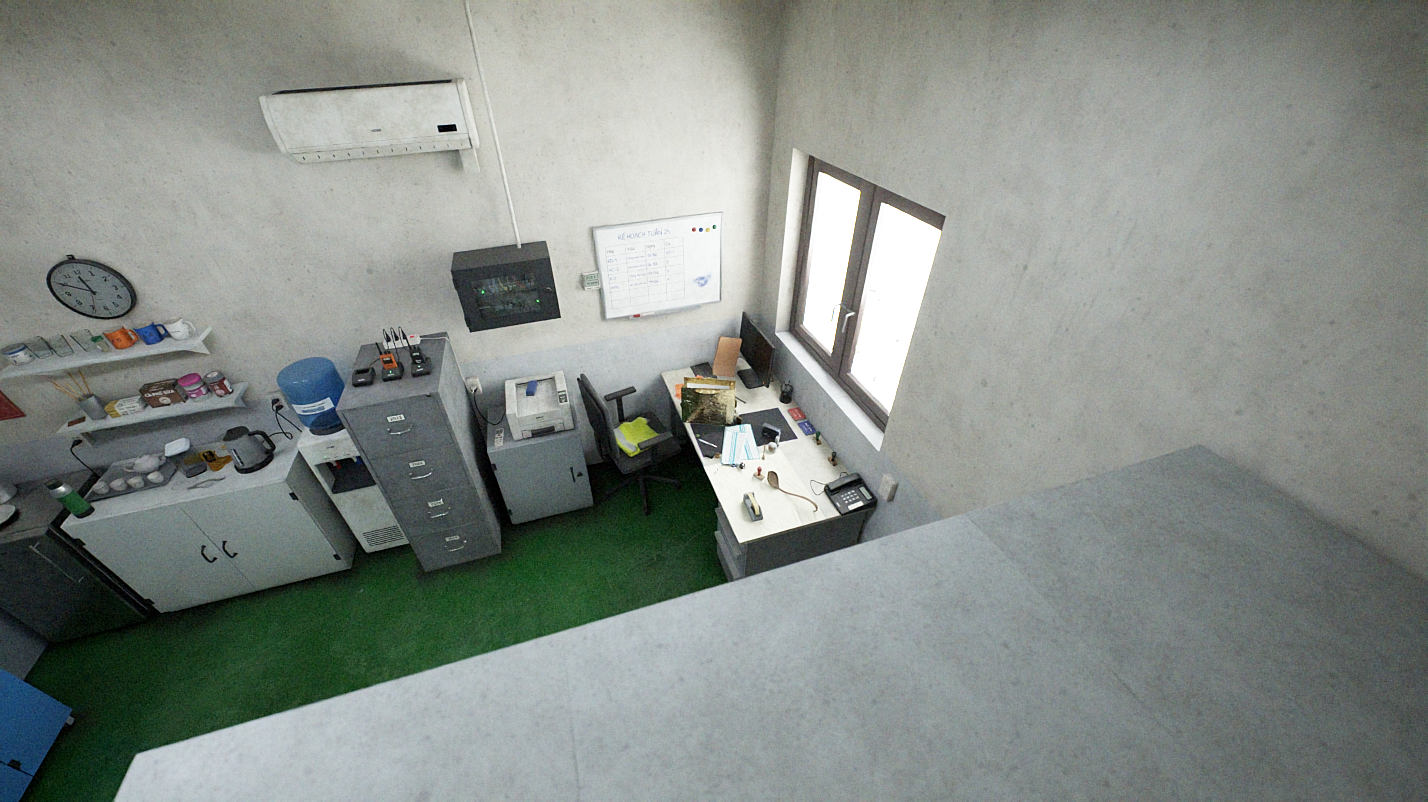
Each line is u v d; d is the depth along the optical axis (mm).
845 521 2662
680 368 3671
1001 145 1540
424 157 2475
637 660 797
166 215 2306
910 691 751
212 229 2389
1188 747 684
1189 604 846
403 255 2701
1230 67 1011
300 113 2086
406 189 2530
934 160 1805
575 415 3300
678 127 2734
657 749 701
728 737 710
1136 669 767
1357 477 951
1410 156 820
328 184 2423
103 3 1883
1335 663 764
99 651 2861
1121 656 782
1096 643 799
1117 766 670
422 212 2610
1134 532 963
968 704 735
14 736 2269
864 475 2672
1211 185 1078
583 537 3411
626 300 3223
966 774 668
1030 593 870
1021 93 1446
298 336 2780
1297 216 962
